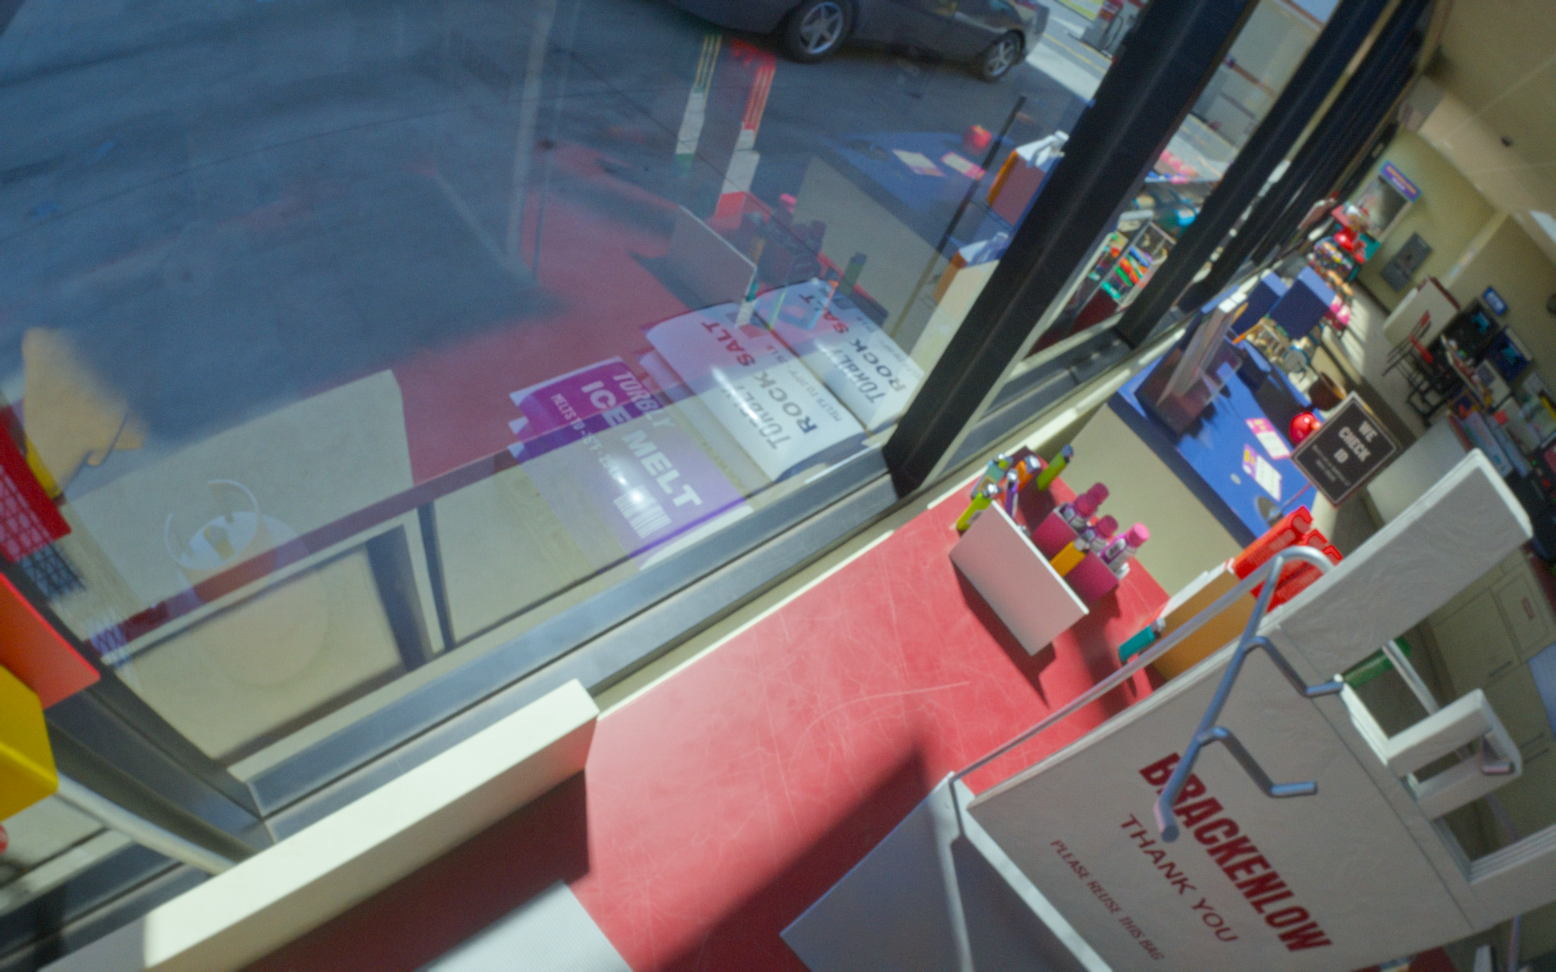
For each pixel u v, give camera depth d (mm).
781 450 1484
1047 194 873
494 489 1740
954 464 1331
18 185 1682
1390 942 304
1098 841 484
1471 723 249
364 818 353
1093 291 2100
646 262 2521
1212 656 385
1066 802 495
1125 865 470
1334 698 312
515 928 450
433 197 2391
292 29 3058
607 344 2192
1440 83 3523
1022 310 976
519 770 428
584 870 501
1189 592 785
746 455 1569
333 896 365
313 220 2115
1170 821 202
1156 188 1545
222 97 2440
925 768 654
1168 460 1087
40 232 1613
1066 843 511
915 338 2775
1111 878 486
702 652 981
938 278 2127
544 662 847
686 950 486
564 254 2406
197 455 1461
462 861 471
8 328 1366
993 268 983
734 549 1050
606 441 1458
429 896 444
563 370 2064
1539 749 2004
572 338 2159
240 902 289
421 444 1741
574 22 4029
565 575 1584
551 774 493
